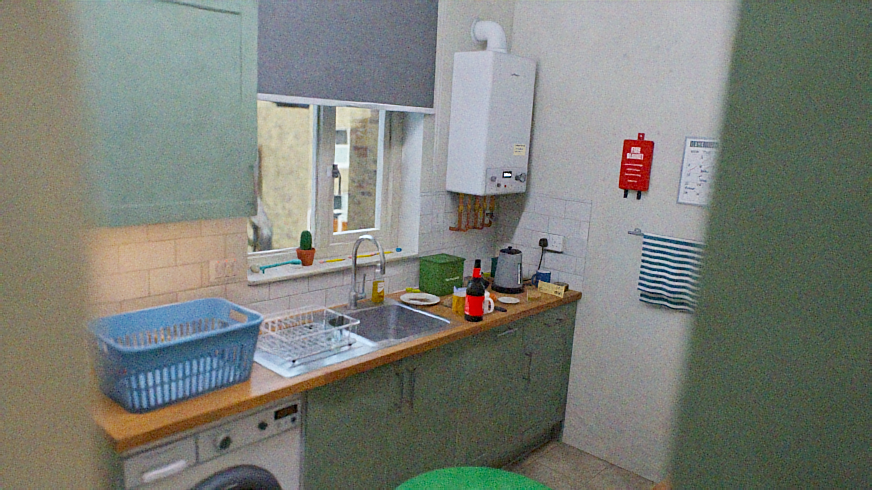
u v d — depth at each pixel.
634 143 3.064
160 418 1.742
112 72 1.726
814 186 0.489
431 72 3.073
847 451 0.494
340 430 2.252
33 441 0.290
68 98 0.299
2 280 0.263
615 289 3.265
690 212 2.958
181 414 1.772
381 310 2.925
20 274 0.274
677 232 3.011
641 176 3.058
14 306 0.271
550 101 3.406
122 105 1.761
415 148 3.177
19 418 0.279
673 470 0.594
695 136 2.898
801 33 0.484
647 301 3.101
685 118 2.927
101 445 0.349
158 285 2.246
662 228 3.059
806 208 0.495
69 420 0.317
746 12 0.509
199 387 1.943
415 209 3.224
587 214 3.318
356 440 2.324
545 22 3.375
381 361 2.307
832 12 0.469
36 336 0.287
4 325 0.266
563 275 3.459
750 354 0.535
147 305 2.229
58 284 0.301
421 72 3.022
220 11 1.923
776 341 0.520
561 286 3.253
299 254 2.790
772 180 0.509
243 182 2.077
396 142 3.201
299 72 2.513
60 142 0.295
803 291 0.503
